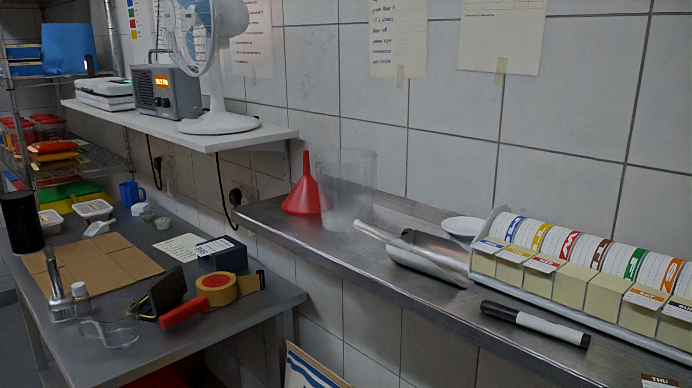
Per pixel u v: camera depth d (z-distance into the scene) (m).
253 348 1.696
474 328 0.612
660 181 0.637
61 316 1.196
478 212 0.867
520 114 0.765
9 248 1.619
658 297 0.546
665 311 0.518
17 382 2.280
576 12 0.667
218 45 1.118
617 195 0.683
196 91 1.312
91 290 1.327
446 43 0.835
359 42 0.987
